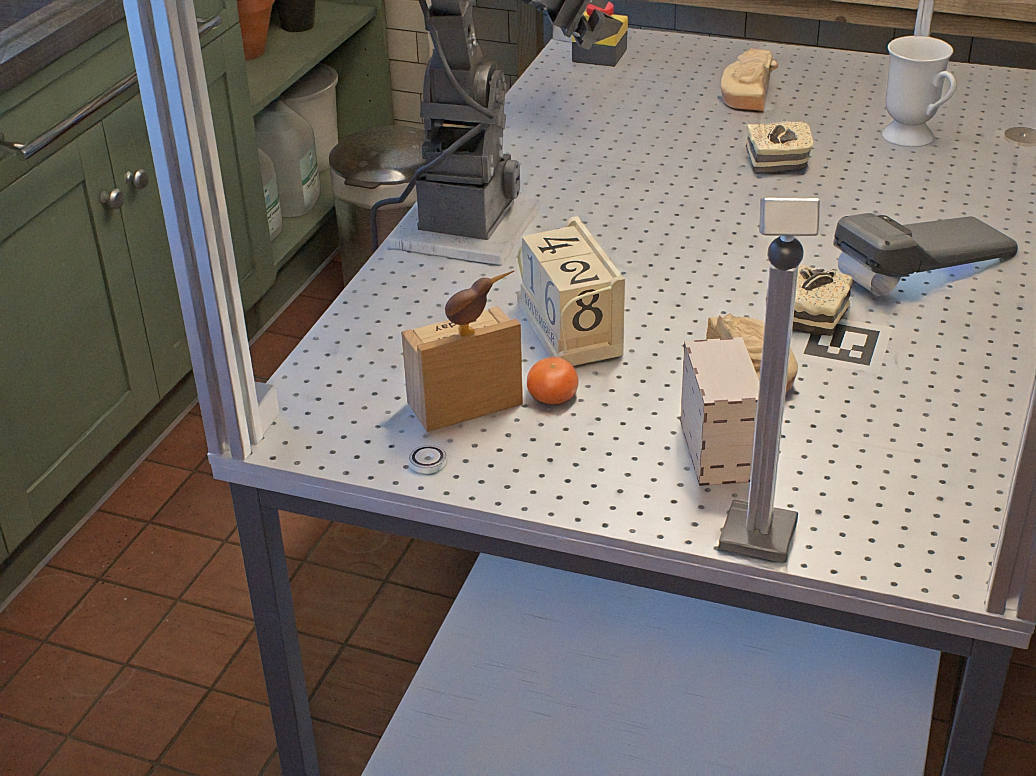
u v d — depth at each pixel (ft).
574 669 6.513
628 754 6.109
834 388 4.787
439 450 4.518
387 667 7.568
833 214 5.757
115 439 8.344
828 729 6.196
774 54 7.090
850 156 6.170
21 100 7.018
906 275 5.199
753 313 5.173
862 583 4.024
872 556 4.114
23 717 7.341
